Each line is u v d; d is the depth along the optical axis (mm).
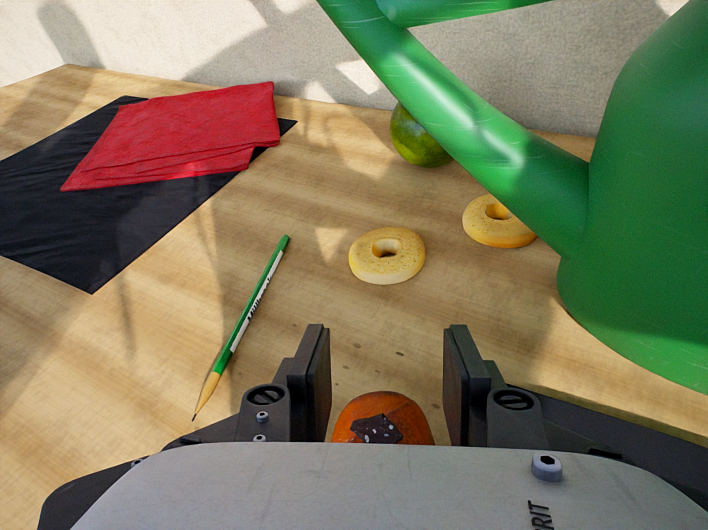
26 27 883
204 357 315
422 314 317
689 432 241
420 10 236
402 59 248
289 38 590
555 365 277
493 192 279
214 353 316
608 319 266
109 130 597
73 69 811
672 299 230
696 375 245
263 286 350
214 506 71
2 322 366
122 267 396
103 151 554
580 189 258
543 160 258
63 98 714
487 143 258
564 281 297
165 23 687
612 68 429
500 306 314
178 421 282
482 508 68
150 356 322
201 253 398
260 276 367
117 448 274
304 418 123
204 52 683
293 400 126
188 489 76
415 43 249
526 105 489
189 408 287
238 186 469
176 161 511
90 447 277
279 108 593
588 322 282
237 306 346
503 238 349
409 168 453
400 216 400
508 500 70
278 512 69
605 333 273
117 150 548
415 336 305
